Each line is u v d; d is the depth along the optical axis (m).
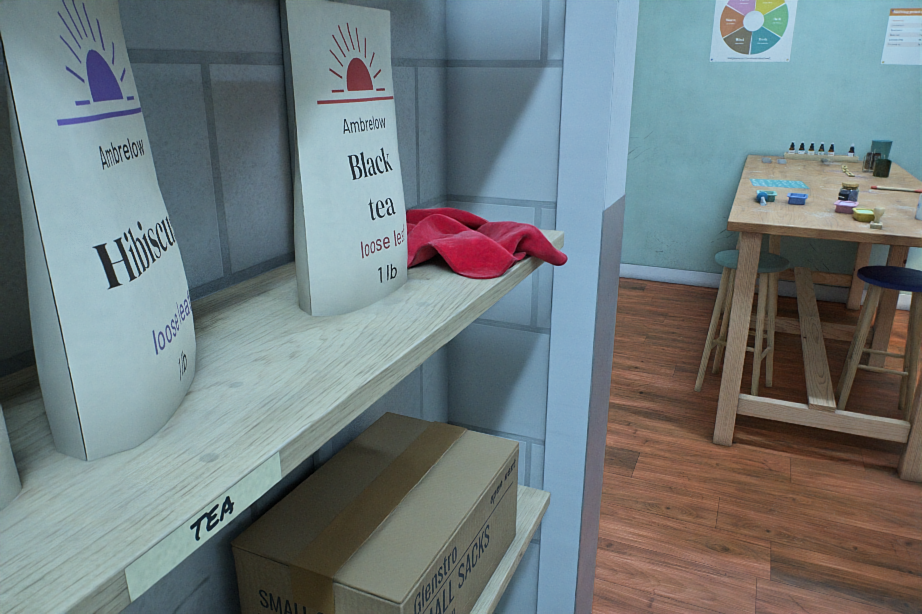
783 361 3.481
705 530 2.192
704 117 4.387
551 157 0.999
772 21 4.080
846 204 2.548
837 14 3.941
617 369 3.382
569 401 1.098
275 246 0.708
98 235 0.329
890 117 3.987
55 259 0.315
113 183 0.349
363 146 0.560
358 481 0.757
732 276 3.118
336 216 0.536
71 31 0.330
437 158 1.034
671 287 4.674
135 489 0.325
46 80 0.301
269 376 0.447
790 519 2.245
